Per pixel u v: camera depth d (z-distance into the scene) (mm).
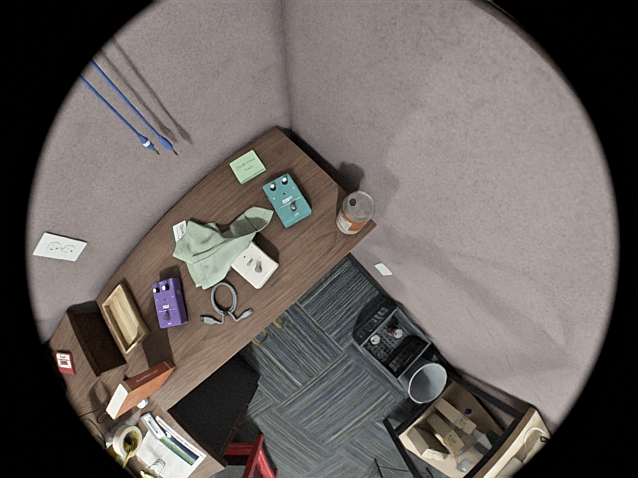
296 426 1063
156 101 246
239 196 492
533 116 129
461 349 769
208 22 191
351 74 289
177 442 395
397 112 288
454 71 167
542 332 285
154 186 390
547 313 254
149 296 428
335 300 1240
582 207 129
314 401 1109
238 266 426
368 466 1011
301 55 325
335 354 1178
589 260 144
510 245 270
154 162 344
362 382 1150
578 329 193
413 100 247
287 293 457
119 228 374
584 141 94
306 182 509
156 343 407
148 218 443
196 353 414
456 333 708
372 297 1256
